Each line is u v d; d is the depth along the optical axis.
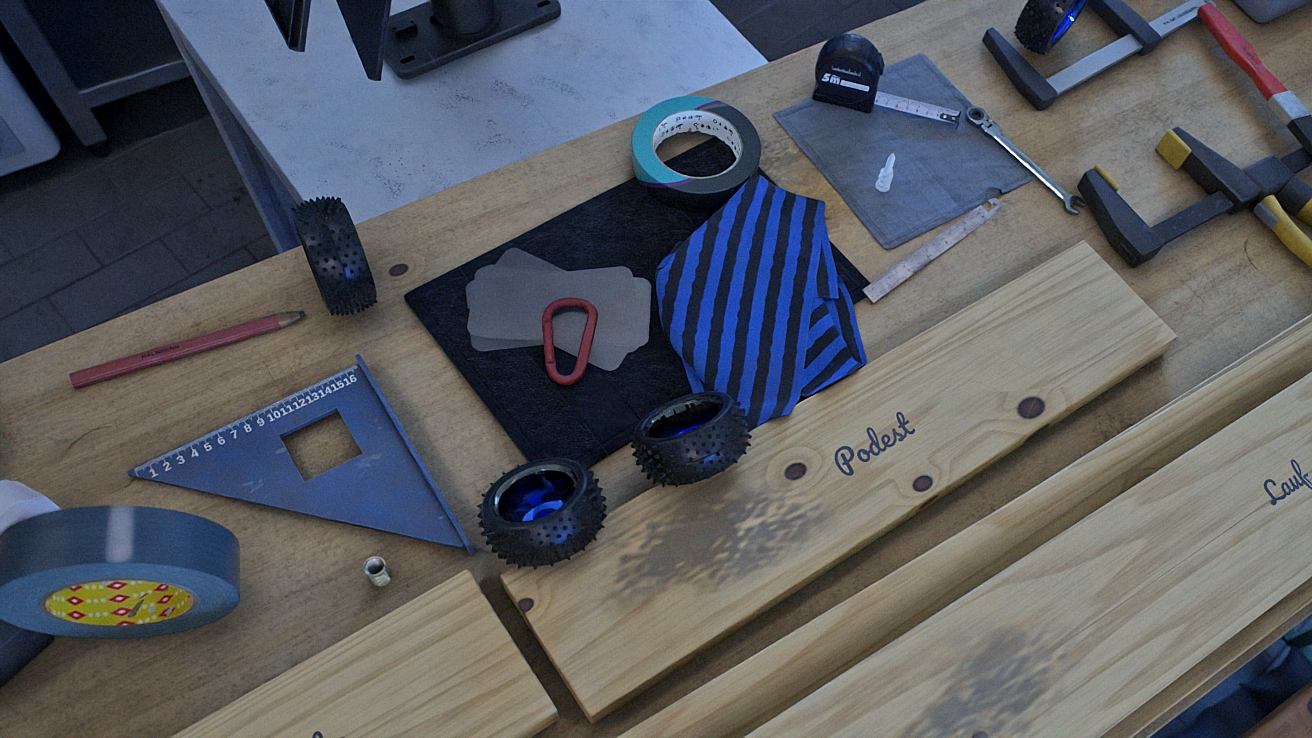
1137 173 0.975
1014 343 0.838
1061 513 0.744
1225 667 0.765
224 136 1.186
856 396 0.798
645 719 0.698
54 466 0.726
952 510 0.795
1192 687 0.726
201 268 1.730
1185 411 0.796
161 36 1.757
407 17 1.006
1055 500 0.748
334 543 0.726
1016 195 0.945
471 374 0.792
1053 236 0.928
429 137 0.968
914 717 0.638
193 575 0.611
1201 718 1.536
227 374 0.773
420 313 0.811
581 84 1.020
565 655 0.684
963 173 0.947
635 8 1.074
